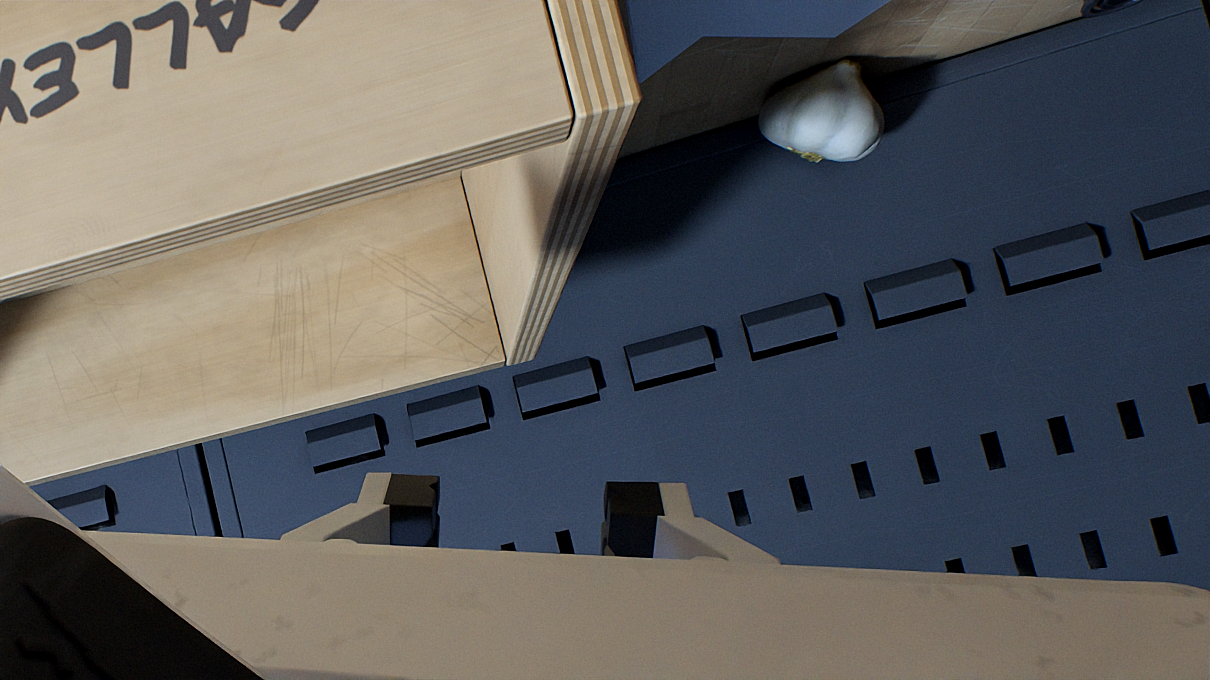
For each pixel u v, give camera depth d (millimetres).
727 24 397
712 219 504
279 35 210
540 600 158
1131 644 140
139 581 69
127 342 460
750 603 154
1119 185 463
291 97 209
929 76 482
